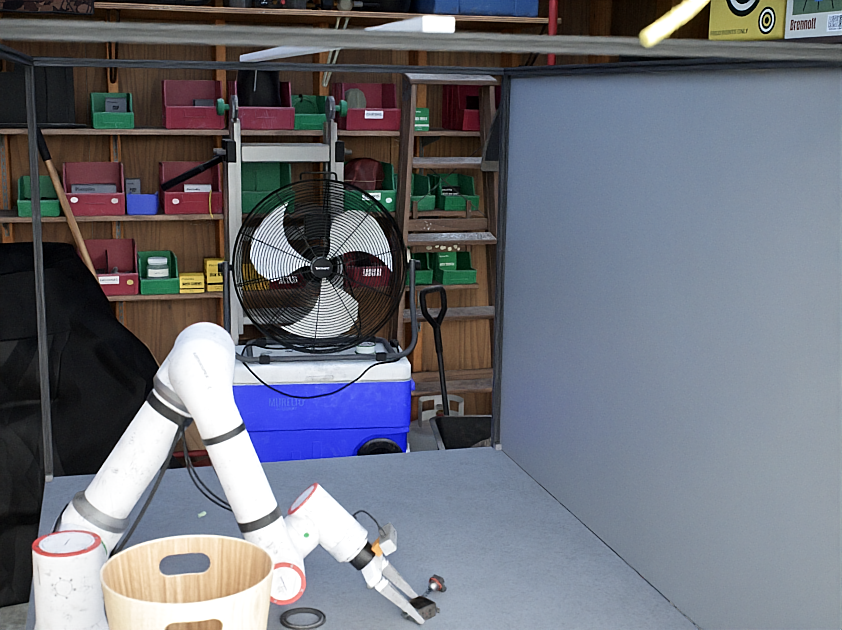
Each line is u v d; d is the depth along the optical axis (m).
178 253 4.667
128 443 2.108
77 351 3.892
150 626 1.599
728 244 2.043
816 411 1.807
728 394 2.062
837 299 1.744
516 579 2.403
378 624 2.191
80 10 3.856
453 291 5.033
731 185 2.026
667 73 2.238
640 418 2.407
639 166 2.369
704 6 4.934
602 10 4.847
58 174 4.478
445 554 2.527
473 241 4.378
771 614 1.953
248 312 4.230
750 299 1.980
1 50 1.915
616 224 2.485
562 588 2.363
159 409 2.094
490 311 4.468
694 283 2.166
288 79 4.657
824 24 3.224
